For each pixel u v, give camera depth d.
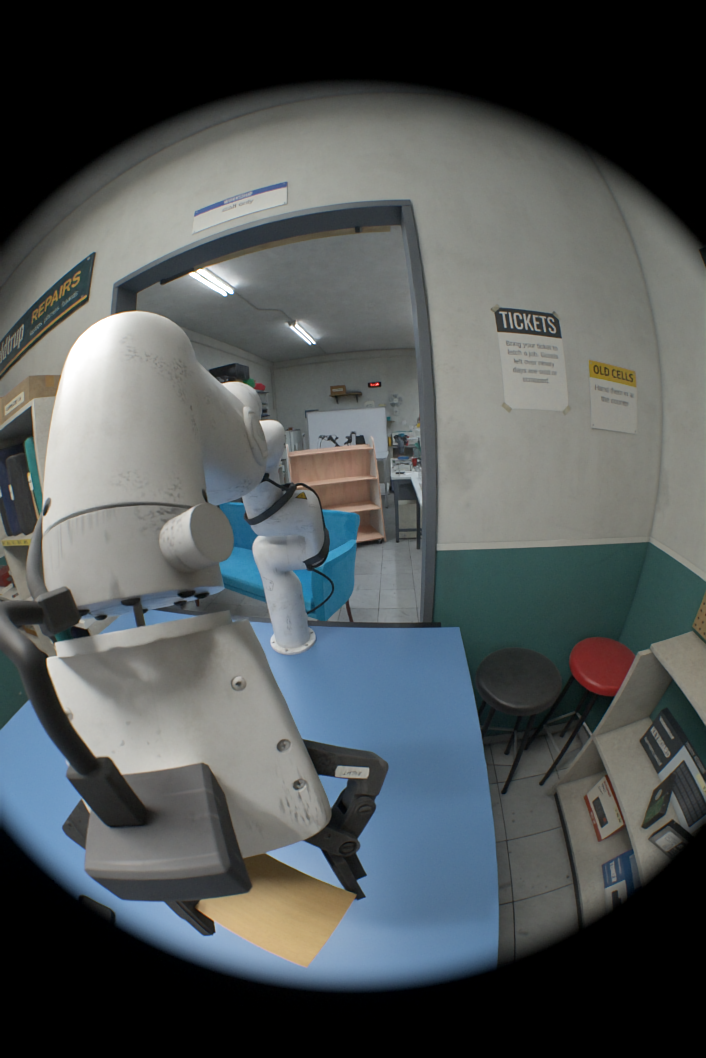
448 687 0.637
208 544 0.086
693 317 0.352
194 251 0.663
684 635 0.541
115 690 0.074
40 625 0.055
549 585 0.917
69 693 0.067
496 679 0.854
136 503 0.084
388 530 4.182
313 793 0.092
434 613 0.996
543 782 0.912
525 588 0.930
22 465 0.757
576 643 0.984
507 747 1.111
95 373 0.081
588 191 0.374
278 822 0.083
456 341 0.713
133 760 0.069
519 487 0.827
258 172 0.520
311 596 1.808
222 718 0.087
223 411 0.151
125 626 0.893
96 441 0.078
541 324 0.651
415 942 0.144
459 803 0.372
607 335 0.615
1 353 0.770
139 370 0.091
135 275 0.674
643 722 0.646
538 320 0.649
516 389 0.734
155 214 0.576
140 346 0.092
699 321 0.334
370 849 0.312
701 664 0.419
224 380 3.578
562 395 0.715
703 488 0.516
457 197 0.523
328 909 0.071
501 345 0.696
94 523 0.074
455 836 0.314
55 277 0.647
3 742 0.308
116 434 0.082
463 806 0.365
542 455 0.786
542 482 0.812
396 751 0.496
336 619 2.371
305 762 0.096
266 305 2.968
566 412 0.730
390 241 1.763
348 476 3.812
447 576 0.946
